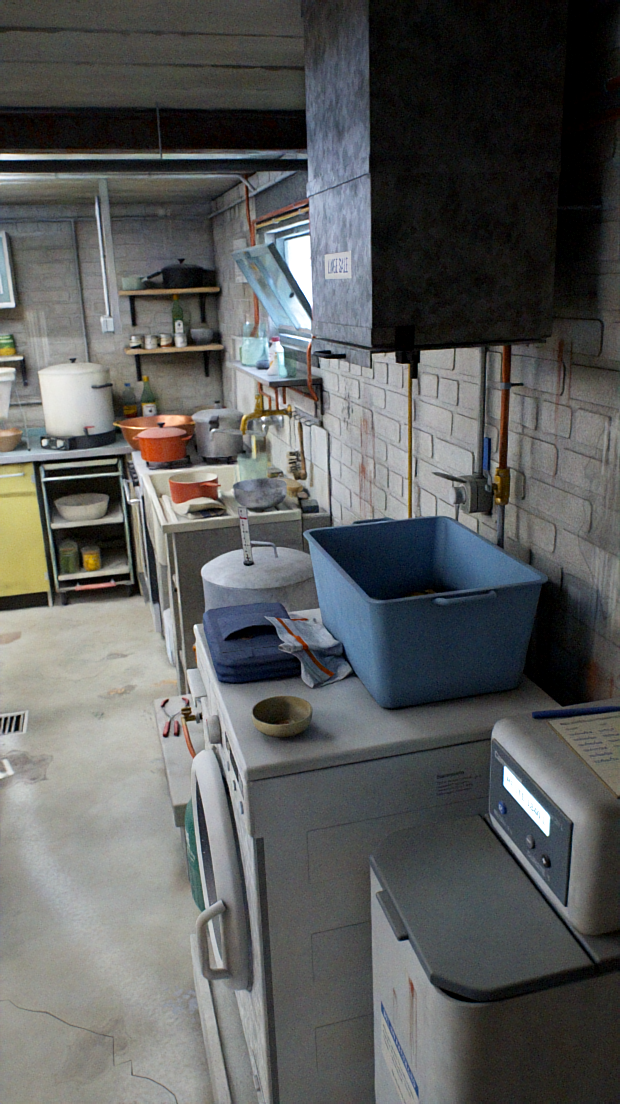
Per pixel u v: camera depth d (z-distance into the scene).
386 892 1.155
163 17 1.488
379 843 1.373
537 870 1.113
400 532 1.780
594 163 1.321
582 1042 1.052
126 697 3.663
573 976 1.013
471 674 1.441
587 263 1.369
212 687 1.593
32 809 2.897
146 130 2.296
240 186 3.986
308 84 1.426
